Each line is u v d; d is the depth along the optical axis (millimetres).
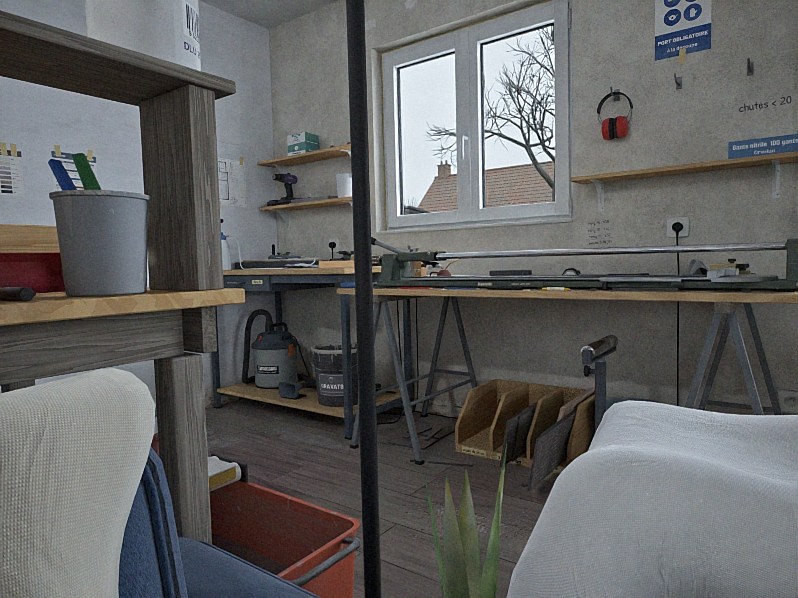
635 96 2353
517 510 1888
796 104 2025
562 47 2591
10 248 985
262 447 2608
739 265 1821
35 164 2580
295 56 3562
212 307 774
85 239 659
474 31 2859
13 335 594
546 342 2668
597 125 2455
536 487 2074
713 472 436
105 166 2841
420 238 3071
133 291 696
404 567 1554
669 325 2334
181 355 756
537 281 2016
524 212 2761
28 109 2553
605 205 2458
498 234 2783
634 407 659
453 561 871
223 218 3431
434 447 2547
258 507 1358
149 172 800
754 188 2120
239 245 3534
